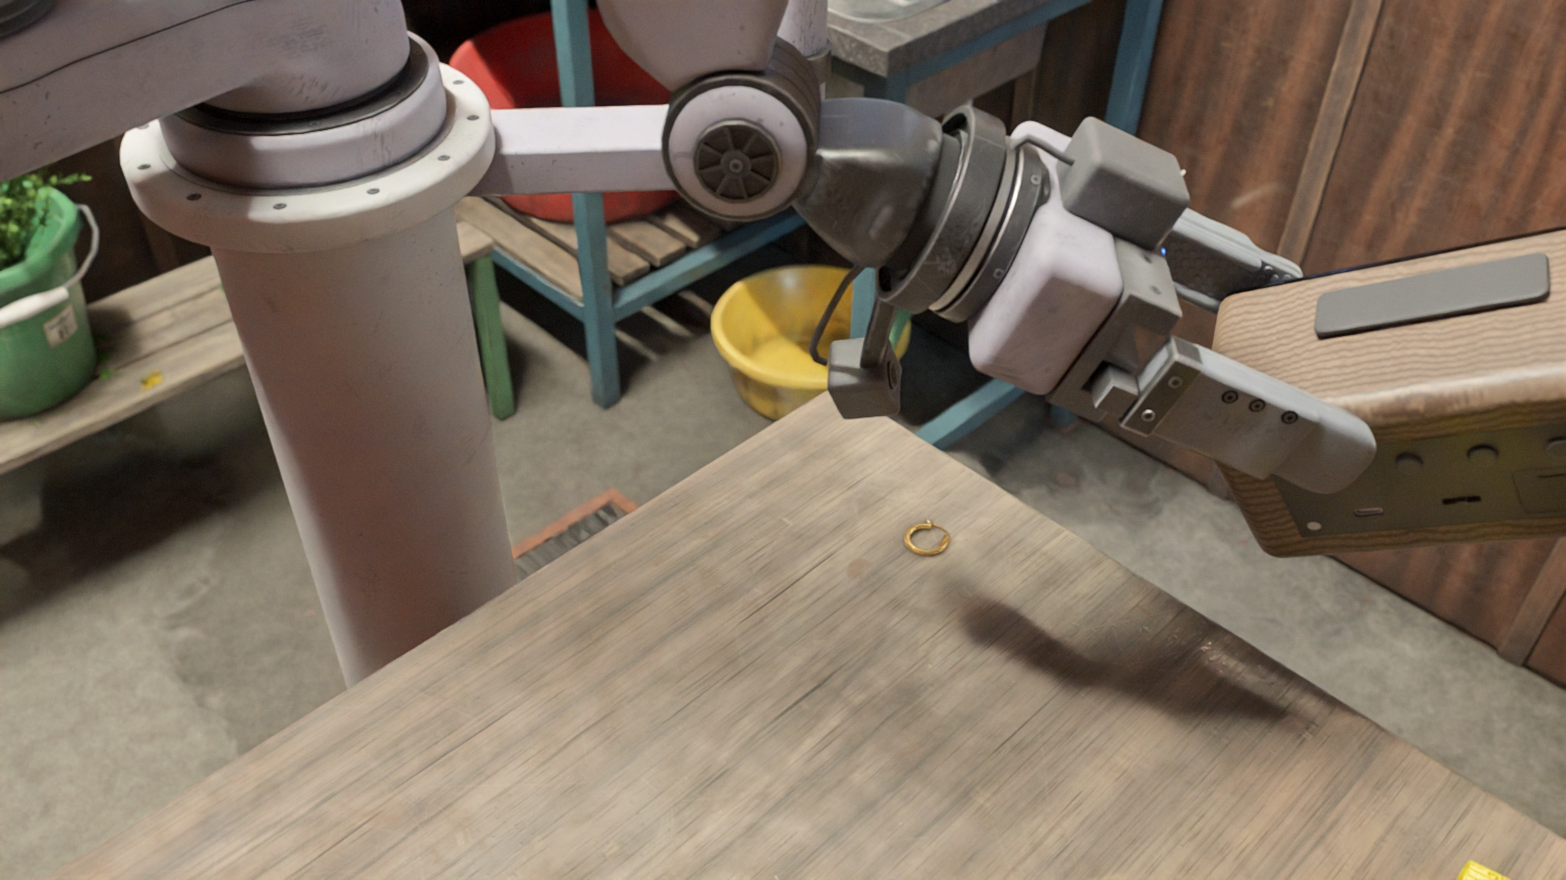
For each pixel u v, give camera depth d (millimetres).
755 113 410
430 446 710
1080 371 435
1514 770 1556
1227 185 1657
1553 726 1604
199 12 530
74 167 1974
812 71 444
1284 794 508
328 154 582
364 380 666
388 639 788
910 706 536
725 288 2262
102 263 2073
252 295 637
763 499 625
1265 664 556
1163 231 437
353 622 786
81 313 1524
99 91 511
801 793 505
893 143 425
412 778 508
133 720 1579
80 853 1448
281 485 1884
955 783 510
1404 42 1425
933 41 1282
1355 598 1753
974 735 526
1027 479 1916
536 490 1884
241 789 503
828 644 560
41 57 487
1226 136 1627
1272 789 510
